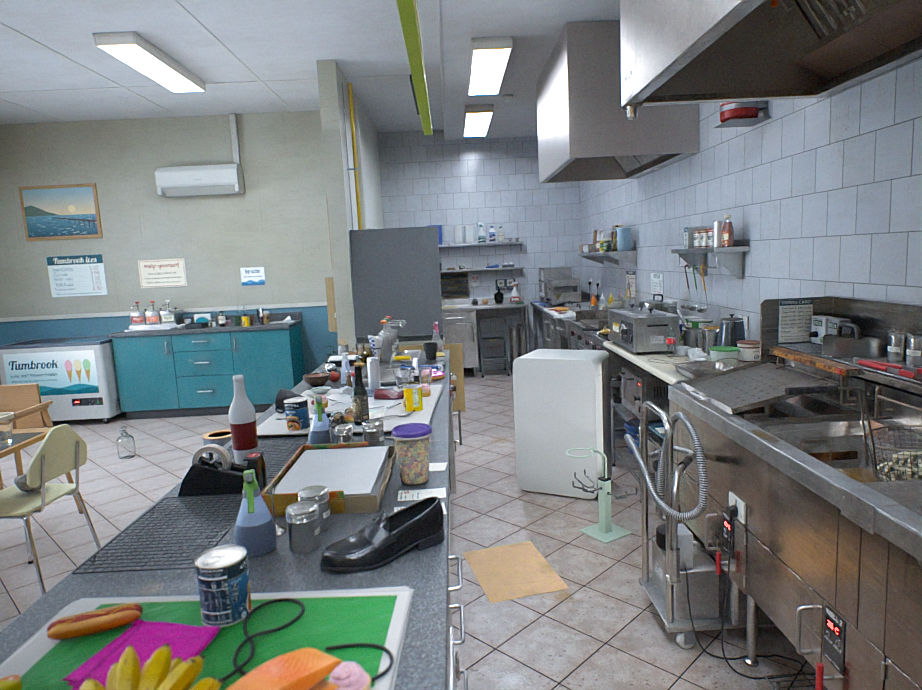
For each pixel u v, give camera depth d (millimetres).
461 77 5207
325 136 5067
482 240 8002
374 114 6923
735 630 2476
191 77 5131
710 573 2364
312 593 1211
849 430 2123
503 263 8179
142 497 4262
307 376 3323
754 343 3238
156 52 4521
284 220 6760
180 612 1165
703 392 2589
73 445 3100
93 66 4879
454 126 7137
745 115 3264
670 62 2149
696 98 2711
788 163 3120
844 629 1599
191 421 6343
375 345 3650
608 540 3285
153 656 890
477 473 4413
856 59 2517
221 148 6640
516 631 2539
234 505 1700
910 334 2275
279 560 1370
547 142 5048
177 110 6337
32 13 3848
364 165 6456
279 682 790
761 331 2794
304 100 6191
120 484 4547
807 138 2946
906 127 2312
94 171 6638
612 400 4358
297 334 6728
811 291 2978
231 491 1772
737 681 2187
